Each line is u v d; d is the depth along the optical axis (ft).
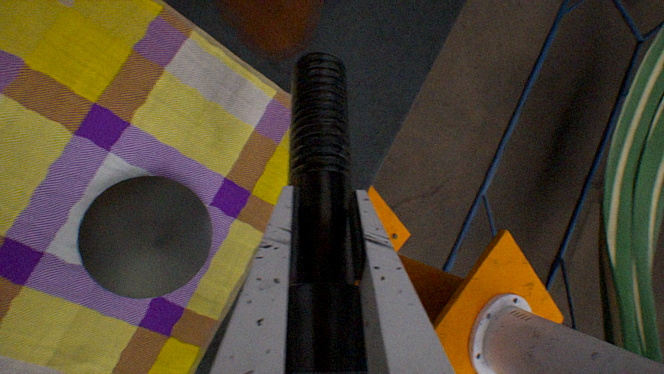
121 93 0.706
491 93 4.845
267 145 0.849
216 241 0.811
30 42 0.641
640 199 4.608
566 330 1.515
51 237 0.672
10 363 0.651
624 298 3.724
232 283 0.831
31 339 0.666
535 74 5.108
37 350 0.672
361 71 0.952
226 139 0.805
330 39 0.908
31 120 0.650
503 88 4.941
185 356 0.795
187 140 0.770
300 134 0.528
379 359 0.304
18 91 0.640
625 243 3.970
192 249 0.755
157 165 0.748
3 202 0.637
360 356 0.378
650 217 4.574
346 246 0.455
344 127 0.549
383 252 0.377
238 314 0.300
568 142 5.654
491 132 4.886
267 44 0.838
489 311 1.711
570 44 5.546
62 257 0.683
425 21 1.033
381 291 0.336
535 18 5.156
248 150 0.830
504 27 4.888
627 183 4.249
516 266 1.828
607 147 6.154
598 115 5.981
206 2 0.776
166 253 0.695
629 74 6.233
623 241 3.981
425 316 0.319
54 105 0.662
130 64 0.712
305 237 0.448
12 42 0.628
